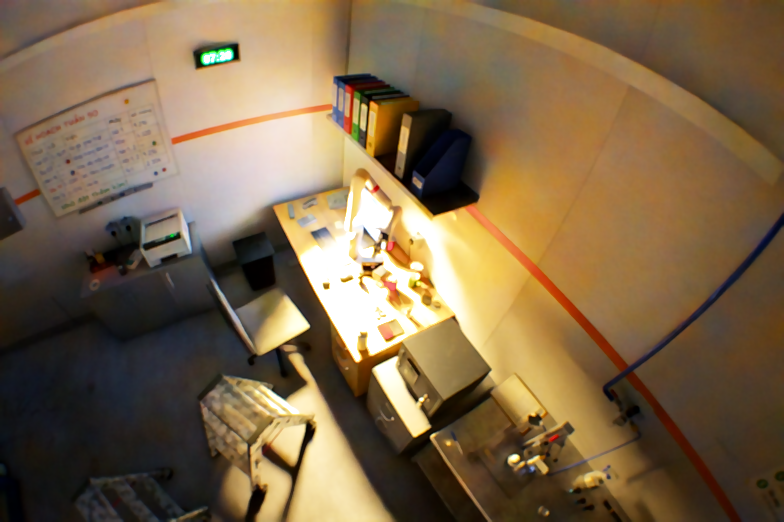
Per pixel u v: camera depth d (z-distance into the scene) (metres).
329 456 2.093
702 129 0.606
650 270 0.933
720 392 0.721
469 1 1.175
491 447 1.452
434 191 1.632
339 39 2.126
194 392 2.258
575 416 1.427
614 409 1.131
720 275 0.693
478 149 1.516
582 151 1.043
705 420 0.777
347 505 1.863
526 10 0.976
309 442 2.146
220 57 1.759
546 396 1.596
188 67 1.712
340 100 1.960
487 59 1.249
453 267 2.033
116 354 2.322
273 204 2.911
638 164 0.865
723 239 0.662
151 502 1.599
